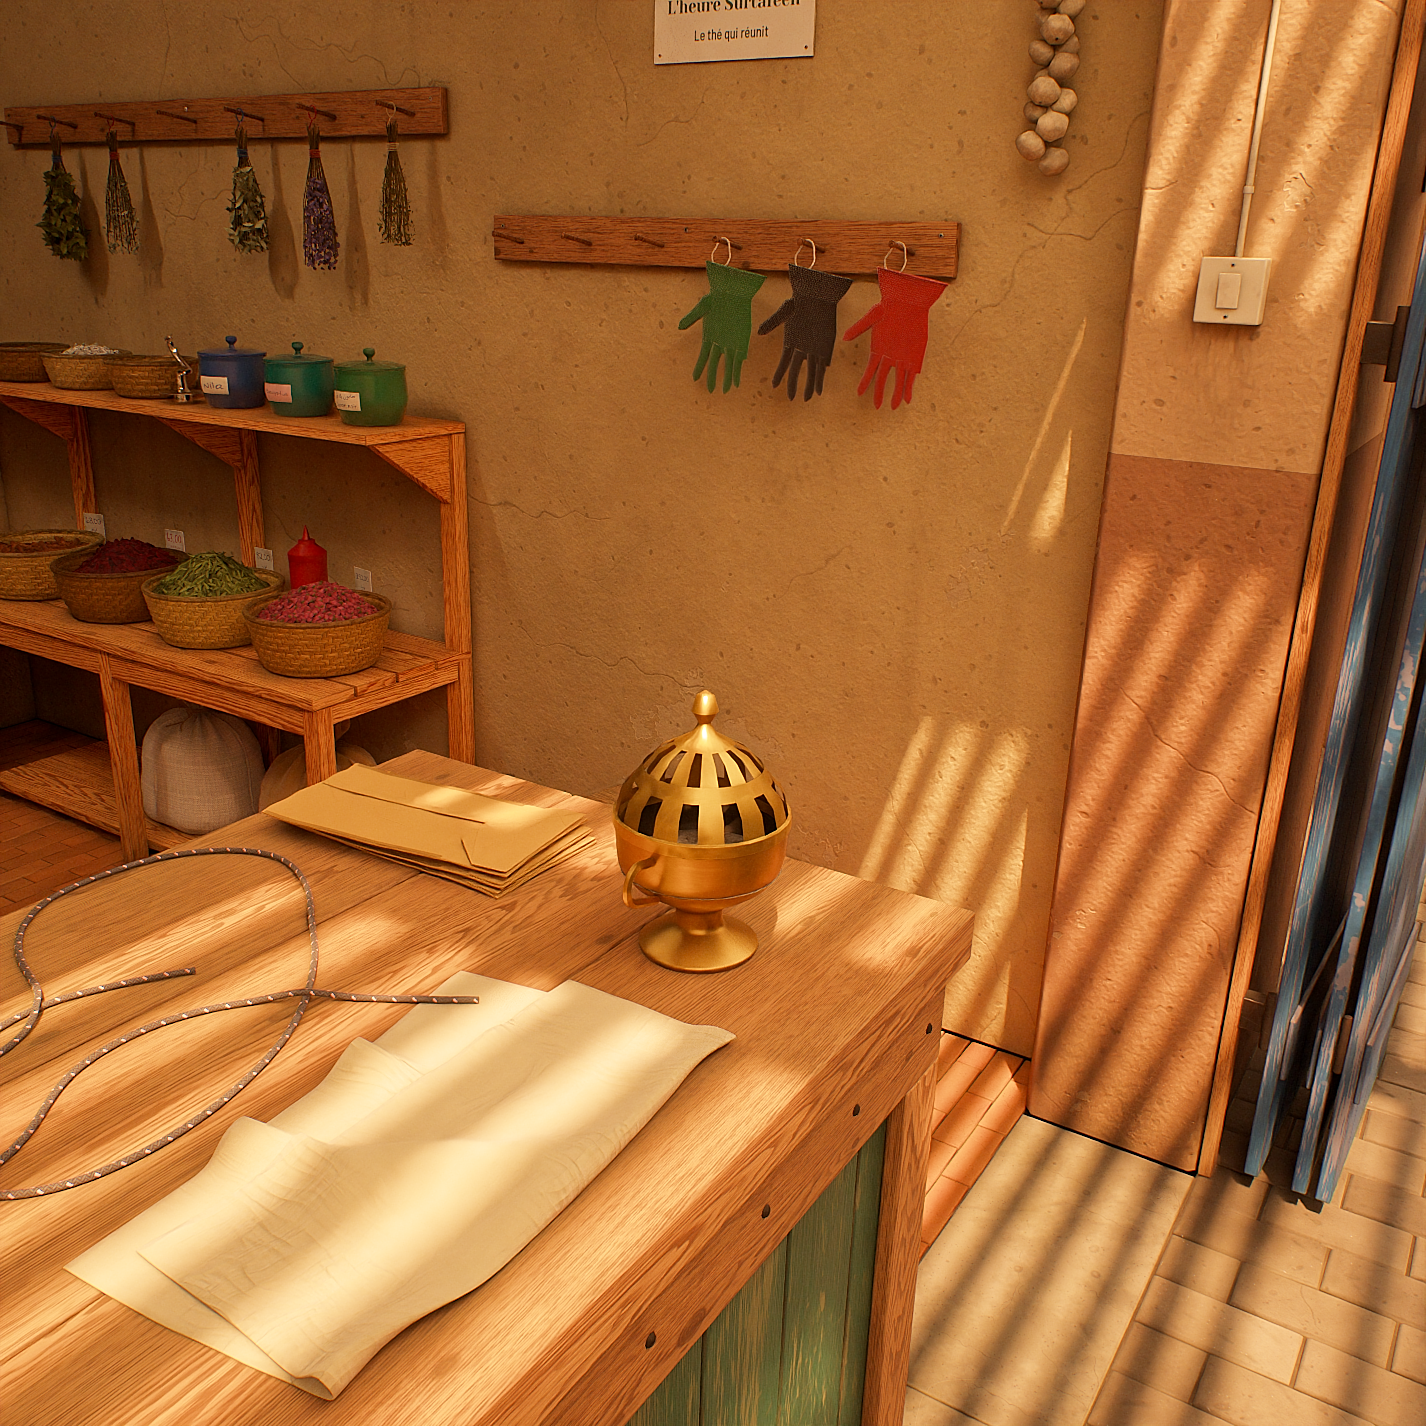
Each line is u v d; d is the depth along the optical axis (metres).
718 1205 0.698
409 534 2.827
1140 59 1.829
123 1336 0.578
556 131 2.367
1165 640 1.869
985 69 1.943
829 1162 0.855
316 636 2.526
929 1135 1.025
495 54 2.394
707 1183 0.684
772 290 2.220
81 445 3.324
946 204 2.025
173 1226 0.642
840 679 2.346
